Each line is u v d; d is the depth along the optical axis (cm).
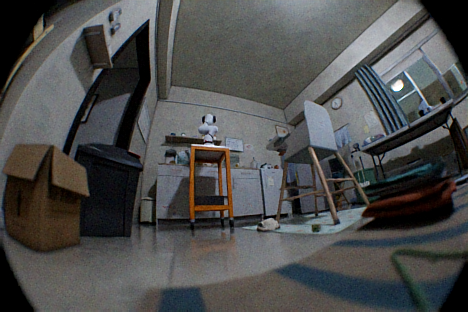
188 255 39.6
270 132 349.7
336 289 12.7
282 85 313.3
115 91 162.5
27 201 11.2
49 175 18.5
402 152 140.4
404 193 24.9
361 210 86.7
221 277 24.0
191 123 274.7
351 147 237.1
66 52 23.5
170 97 274.8
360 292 9.9
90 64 45.7
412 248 11.6
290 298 13.8
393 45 107.3
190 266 30.0
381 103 157.3
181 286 19.4
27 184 12.2
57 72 23.8
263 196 228.2
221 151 155.1
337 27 151.2
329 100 281.4
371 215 34.8
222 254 41.0
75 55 30.5
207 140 168.4
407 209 22.4
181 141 251.0
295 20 157.5
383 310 5.2
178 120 265.8
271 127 357.3
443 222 9.6
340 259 21.5
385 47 120.3
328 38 178.8
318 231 54.3
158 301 13.3
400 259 11.3
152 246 47.8
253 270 26.7
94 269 17.2
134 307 10.6
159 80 219.2
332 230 50.4
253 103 362.6
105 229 52.5
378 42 121.3
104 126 144.1
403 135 100.9
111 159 60.3
